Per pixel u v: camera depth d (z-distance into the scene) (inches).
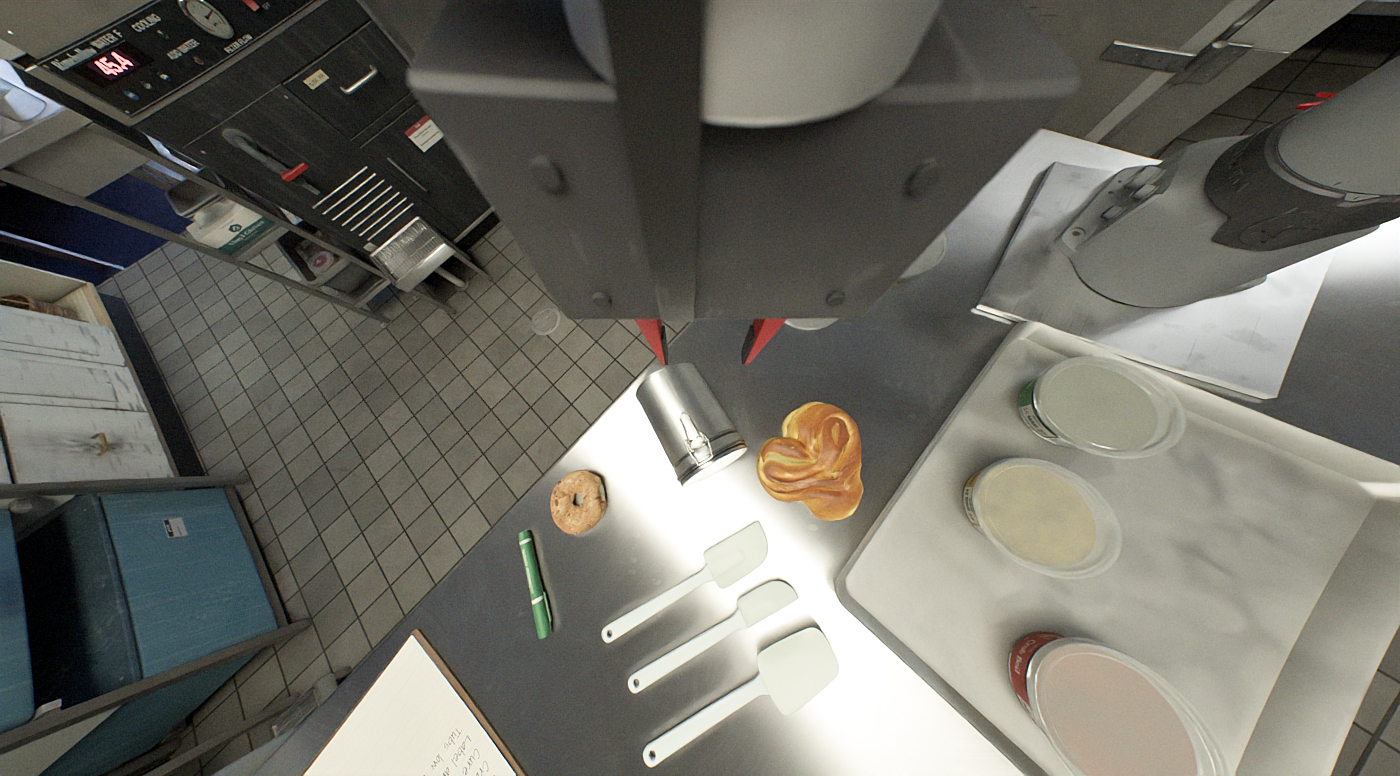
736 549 16.01
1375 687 35.86
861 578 15.03
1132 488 14.57
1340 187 11.54
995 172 2.63
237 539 57.48
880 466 16.39
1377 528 13.22
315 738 17.04
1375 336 15.19
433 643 17.39
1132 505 14.41
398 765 15.90
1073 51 49.91
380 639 51.61
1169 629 13.21
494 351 64.65
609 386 58.25
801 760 13.72
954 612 14.19
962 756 13.08
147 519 53.13
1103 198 17.95
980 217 19.54
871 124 2.26
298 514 60.49
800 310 4.35
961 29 2.41
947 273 18.85
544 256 3.33
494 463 57.36
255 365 73.13
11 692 38.52
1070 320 16.72
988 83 2.14
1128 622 13.40
